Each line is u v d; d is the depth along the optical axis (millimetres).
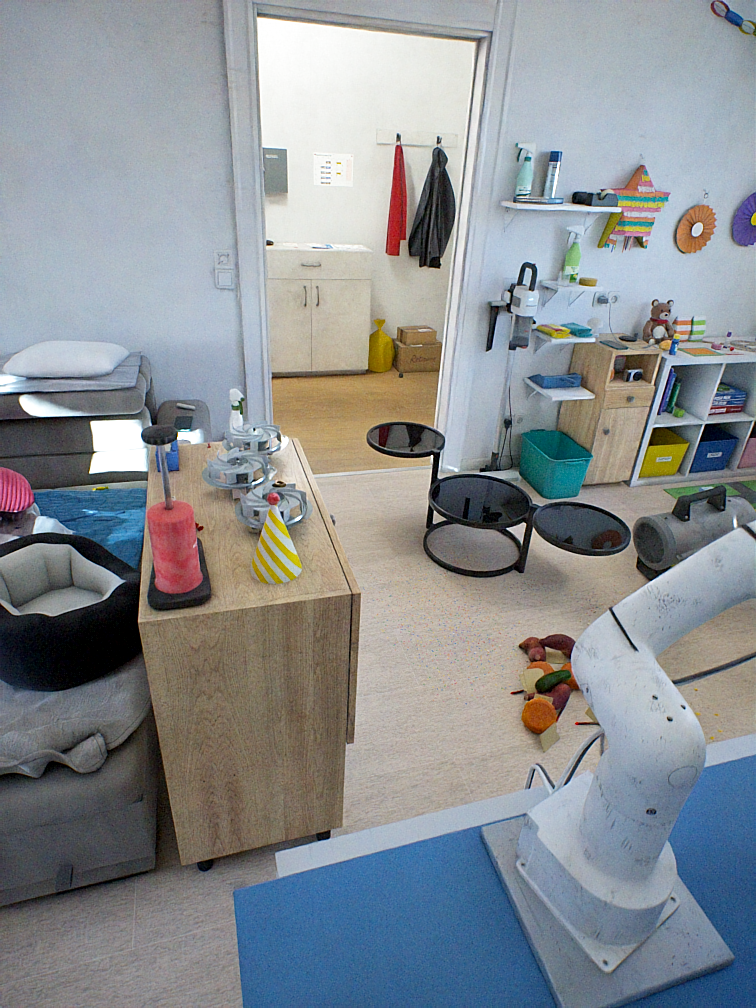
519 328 3216
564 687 2122
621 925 623
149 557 1308
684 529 2630
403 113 4594
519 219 3062
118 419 2471
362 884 701
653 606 631
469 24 2591
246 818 1494
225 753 1364
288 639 1253
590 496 3507
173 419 2744
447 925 669
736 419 3596
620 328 3529
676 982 629
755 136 3191
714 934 663
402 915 675
